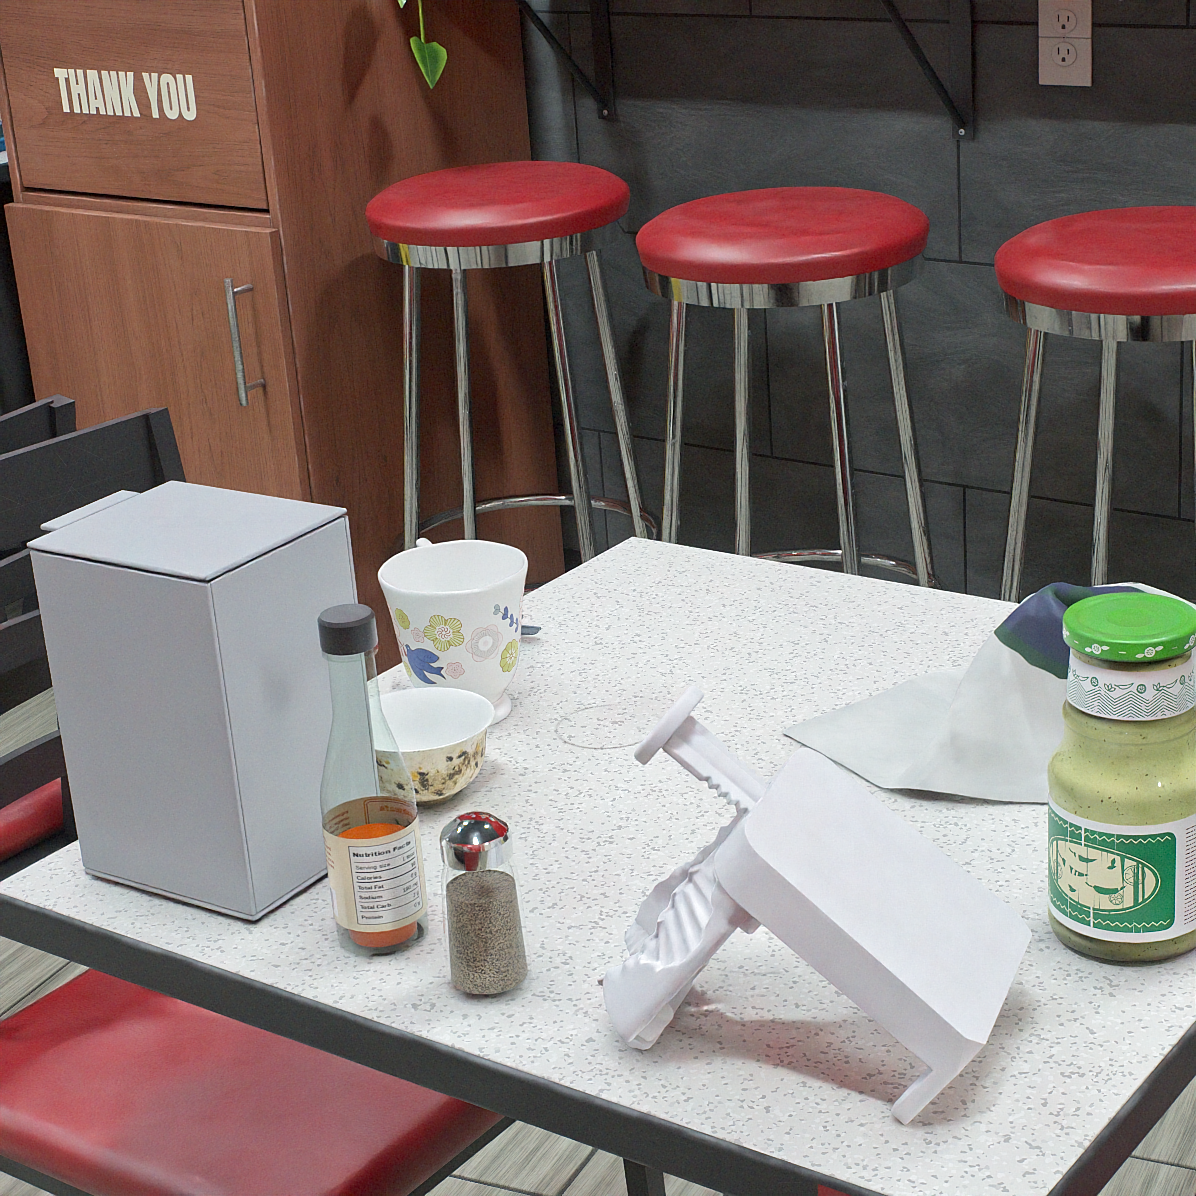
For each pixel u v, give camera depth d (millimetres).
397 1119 1505
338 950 1160
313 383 3117
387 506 3275
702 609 1548
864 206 2666
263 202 3028
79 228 3227
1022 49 2901
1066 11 2842
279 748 1182
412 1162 1483
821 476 3297
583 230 2850
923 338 3123
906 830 1046
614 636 1515
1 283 3692
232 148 3030
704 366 3357
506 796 1307
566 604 1574
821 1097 1010
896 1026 970
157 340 3206
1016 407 3073
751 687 1423
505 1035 1075
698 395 3380
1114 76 2840
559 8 3302
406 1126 1498
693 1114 1005
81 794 1228
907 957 977
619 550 1664
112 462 1767
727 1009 1082
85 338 3296
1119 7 2808
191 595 1129
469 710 1327
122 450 1771
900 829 1044
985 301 3048
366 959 1149
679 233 2611
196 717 1157
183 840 1194
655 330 3388
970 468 3146
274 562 1159
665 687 1433
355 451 3204
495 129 3329
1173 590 3023
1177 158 2827
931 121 3009
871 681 1419
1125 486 3015
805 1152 974
